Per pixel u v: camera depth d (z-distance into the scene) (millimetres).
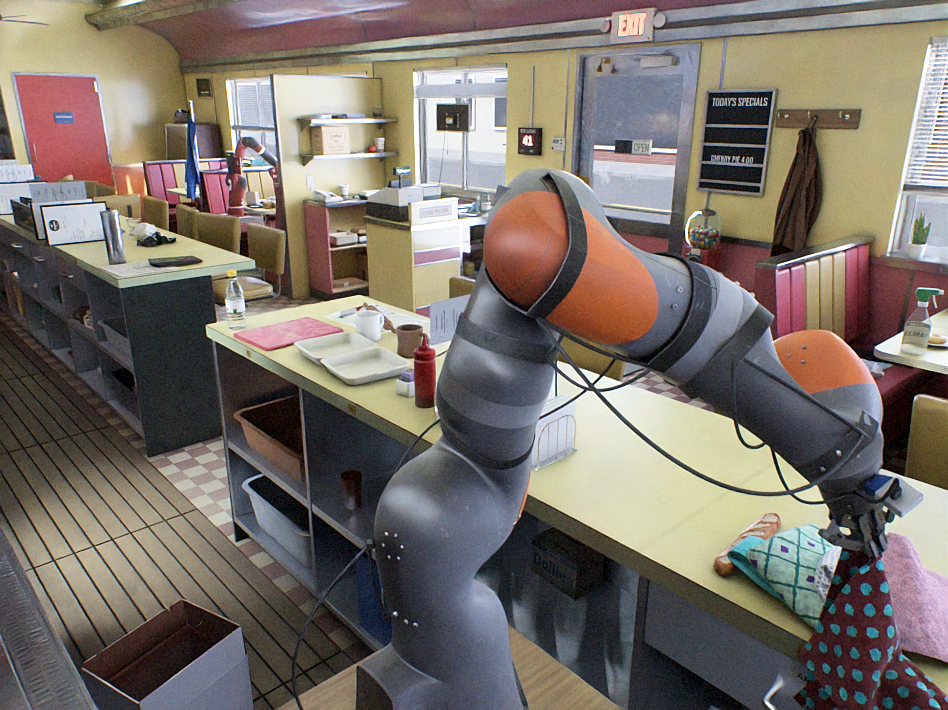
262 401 2901
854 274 3847
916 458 1946
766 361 784
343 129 6433
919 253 3716
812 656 1084
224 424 2815
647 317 743
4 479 3530
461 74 6100
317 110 6457
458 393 843
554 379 1882
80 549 2957
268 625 2525
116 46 9445
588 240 700
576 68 5123
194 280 3653
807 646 1092
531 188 739
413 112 6575
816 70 3967
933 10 3496
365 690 1015
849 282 3813
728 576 1270
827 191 4056
